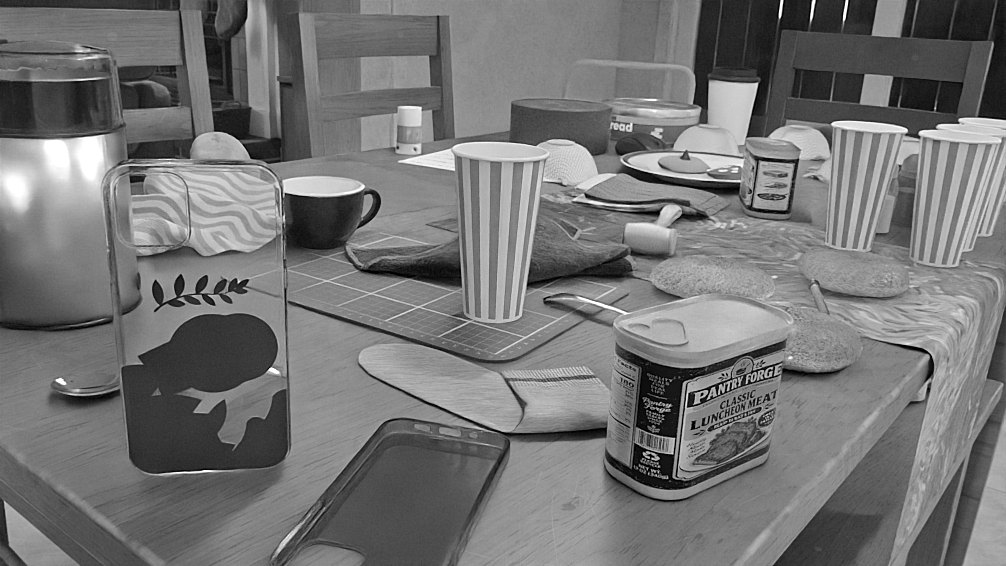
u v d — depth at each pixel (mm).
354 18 1636
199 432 436
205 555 380
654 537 408
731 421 444
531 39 2984
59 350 582
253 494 427
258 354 428
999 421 1469
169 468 439
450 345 614
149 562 378
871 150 868
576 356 612
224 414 435
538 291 737
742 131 1588
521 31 2932
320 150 1583
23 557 1547
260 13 3993
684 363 413
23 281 601
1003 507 1852
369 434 491
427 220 962
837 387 581
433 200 1056
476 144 669
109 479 435
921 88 7326
